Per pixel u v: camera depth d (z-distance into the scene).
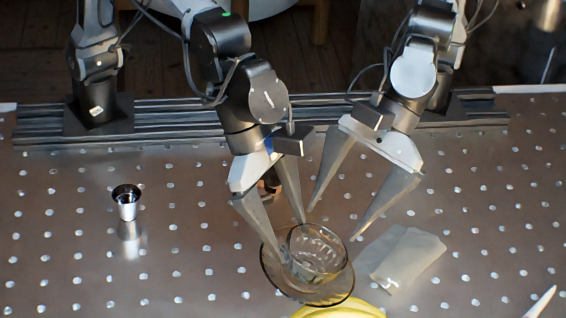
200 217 1.333
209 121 1.474
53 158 1.415
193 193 1.374
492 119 1.542
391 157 1.078
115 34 1.342
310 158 1.468
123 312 1.176
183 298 1.204
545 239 1.349
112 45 1.353
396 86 1.011
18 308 1.166
